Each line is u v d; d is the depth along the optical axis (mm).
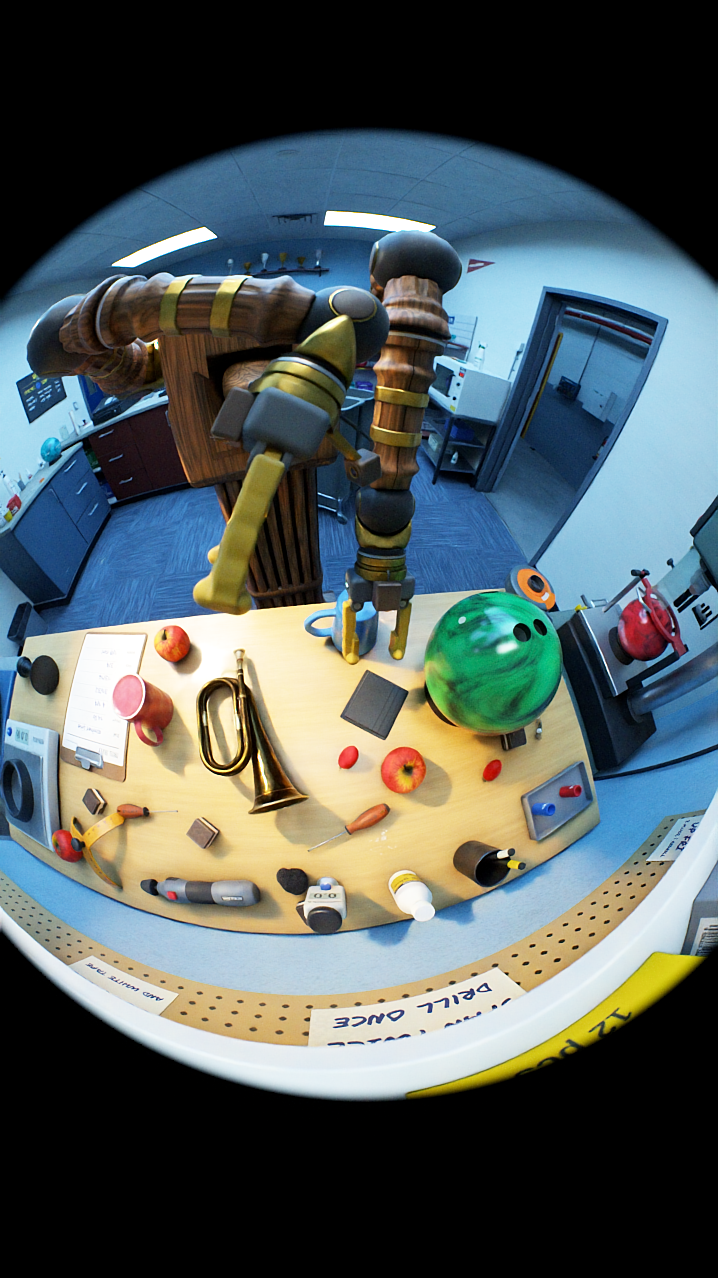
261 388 127
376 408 233
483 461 2270
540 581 491
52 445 932
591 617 773
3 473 620
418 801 388
